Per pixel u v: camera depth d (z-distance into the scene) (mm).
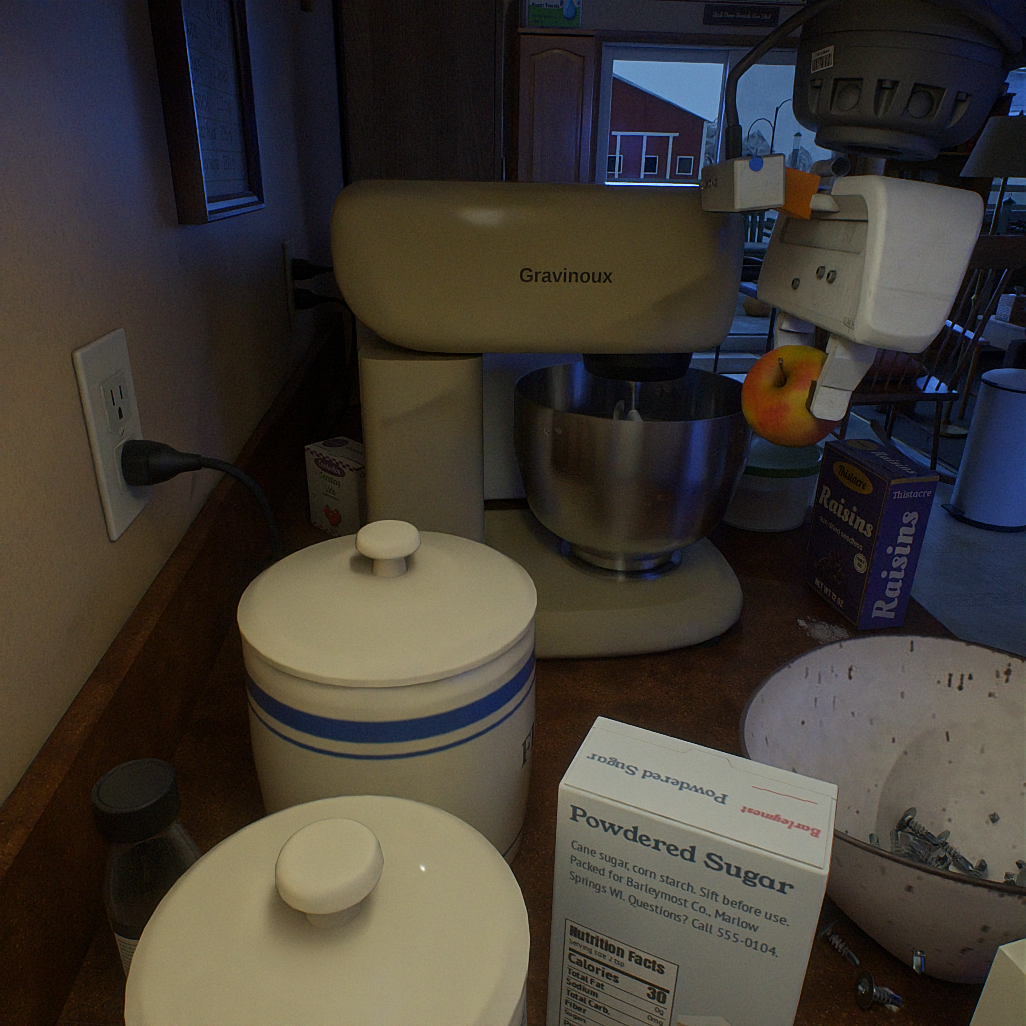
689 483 600
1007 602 2597
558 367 738
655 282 572
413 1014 225
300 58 1209
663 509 609
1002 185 3841
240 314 805
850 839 318
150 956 244
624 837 274
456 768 375
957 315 3215
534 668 418
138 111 536
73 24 440
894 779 446
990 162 3710
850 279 388
